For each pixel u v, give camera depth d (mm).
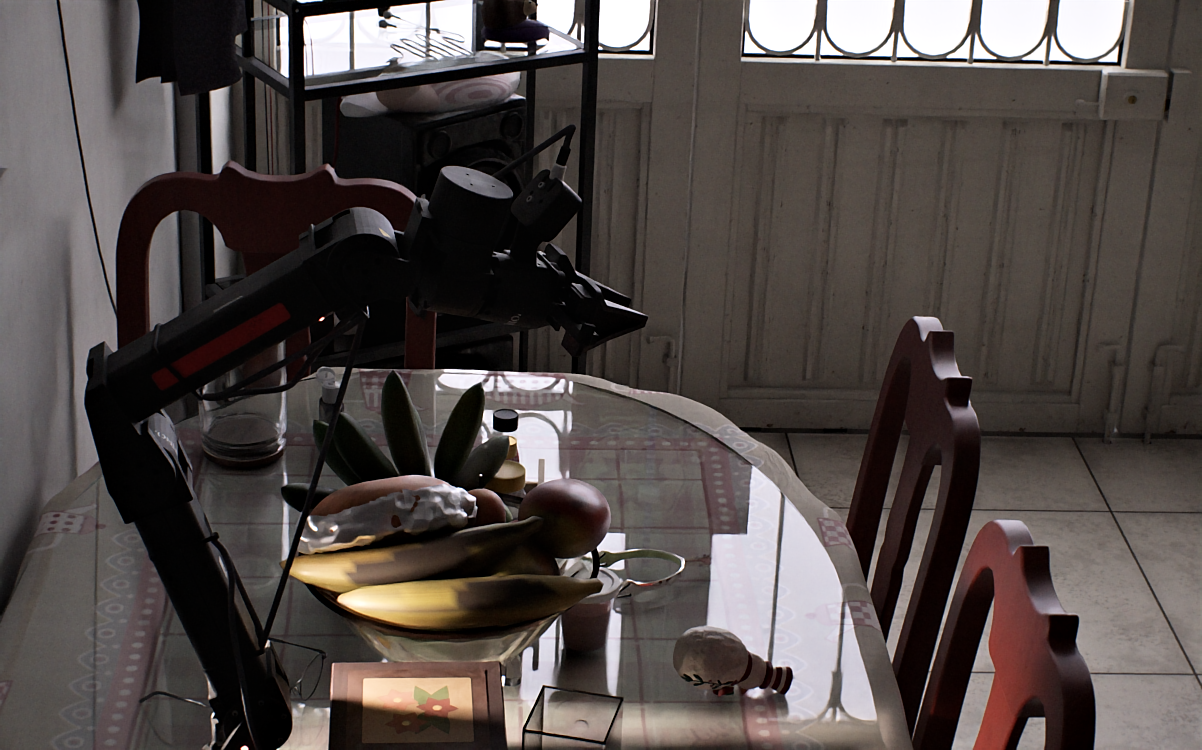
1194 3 4303
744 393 4589
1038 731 3675
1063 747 1907
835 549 2588
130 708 2253
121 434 1892
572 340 1954
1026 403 4623
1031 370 4618
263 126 4318
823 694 2322
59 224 2870
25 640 2349
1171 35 4344
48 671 2304
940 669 2292
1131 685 3811
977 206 4473
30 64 2664
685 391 4574
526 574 2185
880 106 4356
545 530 2223
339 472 2320
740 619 2451
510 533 2192
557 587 2167
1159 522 4338
